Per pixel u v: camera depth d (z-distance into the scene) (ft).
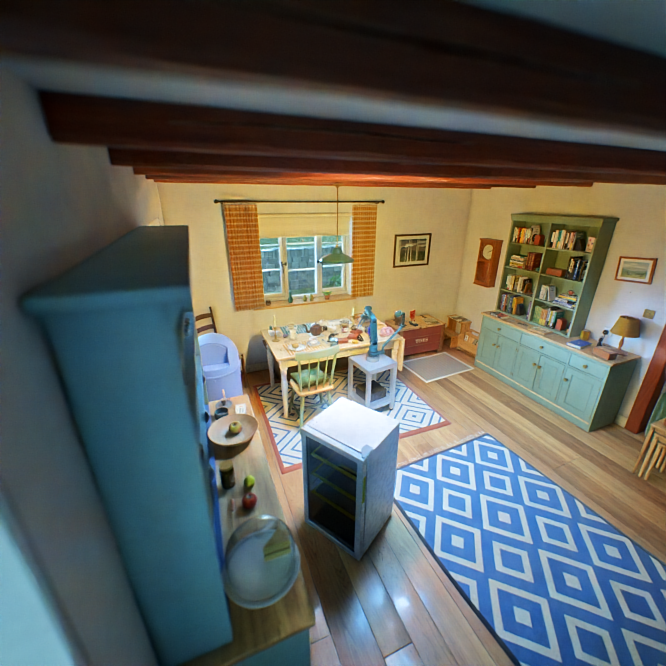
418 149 3.703
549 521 8.146
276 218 13.575
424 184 11.267
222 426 6.739
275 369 14.435
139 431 2.404
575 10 1.346
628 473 9.612
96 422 2.267
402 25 1.231
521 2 1.295
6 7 0.849
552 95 1.579
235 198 12.383
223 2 1.009
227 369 9.840
